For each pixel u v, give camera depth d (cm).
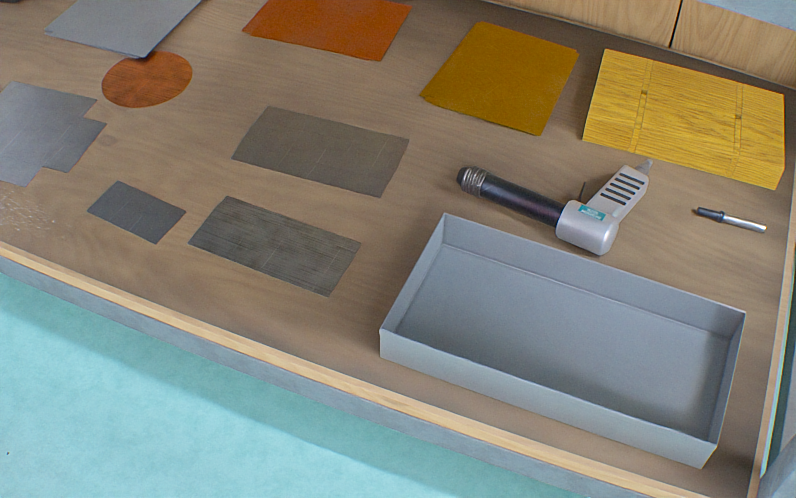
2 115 113.0
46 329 113.7
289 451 103.1
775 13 42.1
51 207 101.7
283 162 107.2
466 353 89.2
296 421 105.9
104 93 116.0
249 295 93.6
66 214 101.0
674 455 80.5
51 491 97.9
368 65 120.6
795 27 42.1
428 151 109.2
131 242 98.2
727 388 82.1
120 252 97.2
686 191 105.7
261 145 109.2
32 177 105.0
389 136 110.7
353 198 103.5
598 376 87.5
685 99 111.5
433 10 130.2
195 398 107.6
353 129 111.5
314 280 95.1
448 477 101.3
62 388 107.6
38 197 102.8
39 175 105.3
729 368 85.1
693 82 114.1
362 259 97.3
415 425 87.2
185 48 123.0
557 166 108.0
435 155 108.7
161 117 112.8
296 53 122.3
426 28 126.9
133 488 98.9
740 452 81.6
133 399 107.1
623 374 87.7
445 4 131.3
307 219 101.1
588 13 130.2
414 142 110.2
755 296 94.8
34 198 102.6
